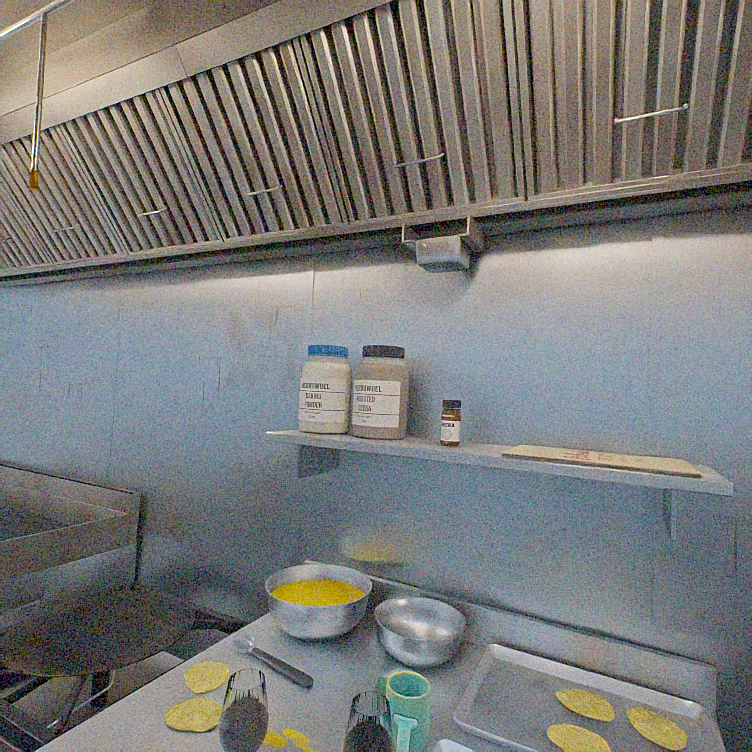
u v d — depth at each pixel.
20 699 1.365
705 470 0.973
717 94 0.940
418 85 1.101
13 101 1.633
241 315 1.731
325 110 1.219
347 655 1.170
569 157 1.063
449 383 1.350
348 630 1.223
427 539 1.356
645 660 1.077
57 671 1.149
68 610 1.449
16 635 1.299
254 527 1.650
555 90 1.038
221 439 1.744
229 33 1.194
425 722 0.869
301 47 1.160
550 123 1.041
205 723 0.909
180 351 1.869
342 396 1.334
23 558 1.544
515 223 1.218
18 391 2.390
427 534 1.357
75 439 2.152
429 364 1.382
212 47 1.232
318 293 1.578
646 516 1.110
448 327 1.361
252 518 1.656
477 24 1.026
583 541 1.170
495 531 1.269
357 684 1.057
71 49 1.486
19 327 2.418
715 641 1.042
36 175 1.299
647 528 1.108
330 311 1.552
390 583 1.375
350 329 1.513
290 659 1.141
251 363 1.696
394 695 0.867
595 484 1.165
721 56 0.907
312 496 1.546
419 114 1.136
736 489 1.038
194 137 1.421
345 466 1.494
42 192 1.855
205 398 1.792
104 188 1.690
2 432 2.438
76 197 1.774
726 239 1.070
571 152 1.056
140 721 0.912
